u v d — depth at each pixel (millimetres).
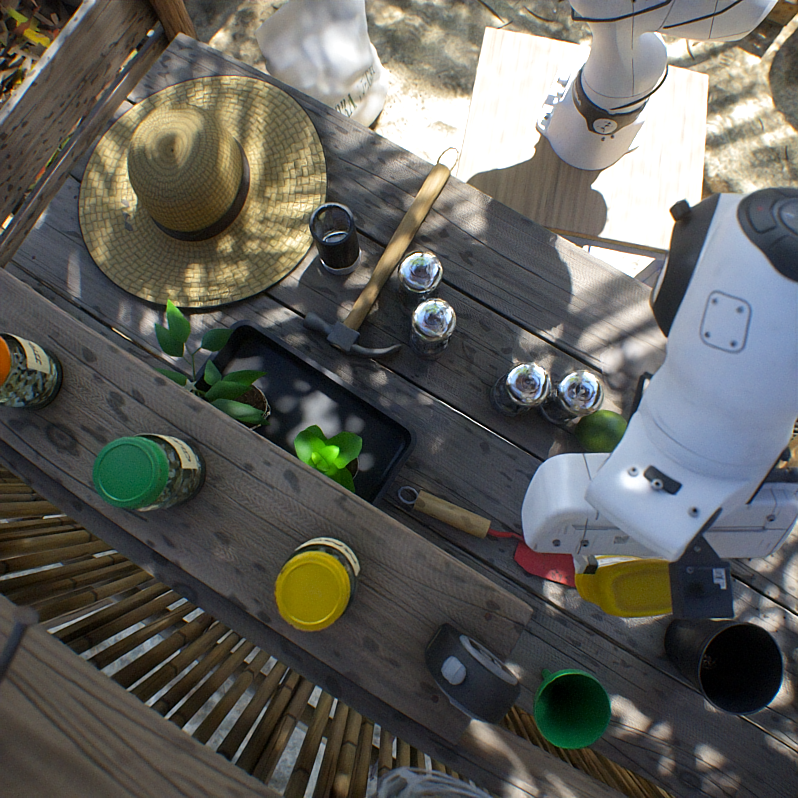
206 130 734
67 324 499
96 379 492
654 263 1047
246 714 605
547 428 794
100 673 273
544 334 813
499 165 967
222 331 546
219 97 863
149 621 760
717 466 313
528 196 959
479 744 485
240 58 1788
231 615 473
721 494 313
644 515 316
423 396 801
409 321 817
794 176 1727
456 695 392
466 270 827
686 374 300
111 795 204
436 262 704
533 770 492
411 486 784
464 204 841
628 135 907
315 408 797
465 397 801
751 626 647
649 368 804
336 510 475
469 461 788
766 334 255
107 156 854
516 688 403
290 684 733
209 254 827
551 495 393
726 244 264
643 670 748
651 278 1068
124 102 871
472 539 773
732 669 702
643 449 338
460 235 835
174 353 554
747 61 1782
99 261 824
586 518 381
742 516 386
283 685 725
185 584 476
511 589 765
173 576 477
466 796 297
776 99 1767
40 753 204
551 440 792
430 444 792
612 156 945
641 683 746
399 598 465
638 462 334
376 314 819
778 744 732
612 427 734
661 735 736
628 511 320
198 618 767
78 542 766
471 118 980
